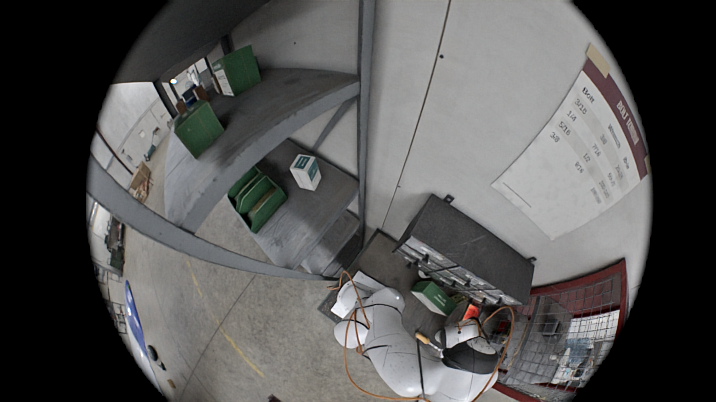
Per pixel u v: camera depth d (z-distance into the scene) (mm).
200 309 1048
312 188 576
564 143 116
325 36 231
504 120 187
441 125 281
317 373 992
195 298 1103
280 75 303
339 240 901
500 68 129
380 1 127
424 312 695
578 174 114
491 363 114
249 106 214
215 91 338
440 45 160
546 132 136
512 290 296
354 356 1155
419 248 448
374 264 825
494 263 341
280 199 531
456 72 182
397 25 160
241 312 1223
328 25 202
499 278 318
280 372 912
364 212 887
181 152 159
